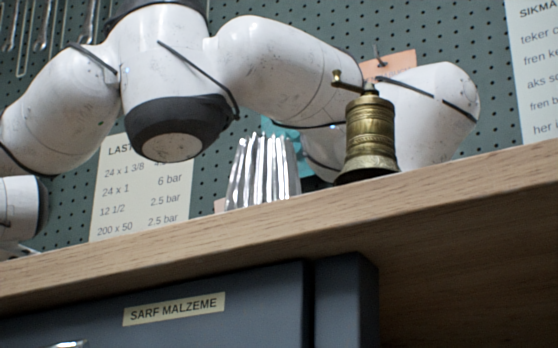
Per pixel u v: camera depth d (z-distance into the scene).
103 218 2.093
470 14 1.900
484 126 1.806
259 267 1.151
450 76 1.589
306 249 1.125
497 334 1.297
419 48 1.921
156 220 2.034
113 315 1.210
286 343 1.101
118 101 1.500
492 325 1.275
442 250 1.119
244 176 1.347
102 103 1.481
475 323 1.271
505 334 1.296
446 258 1.134
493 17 1.877
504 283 1.180
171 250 1.163
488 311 1.242
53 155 1.547
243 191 1.337
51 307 1.264
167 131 1.427
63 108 1.481
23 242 2.162
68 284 1.211
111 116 1.510
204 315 1.157
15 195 1.731
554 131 1.746
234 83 1.464
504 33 1.856
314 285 1.196
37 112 1.510
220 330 1.142
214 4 2.175
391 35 1.957
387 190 1.074
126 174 2.109
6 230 1.734
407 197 1.062
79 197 2.141
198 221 1.162
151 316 1.187
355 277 1.112
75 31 2.322
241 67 1.454
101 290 1.221
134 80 1.454
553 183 1.003
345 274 1.118
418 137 1.582
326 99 1.518
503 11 1.873
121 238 1.200
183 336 1.159
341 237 1.101
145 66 1.451
